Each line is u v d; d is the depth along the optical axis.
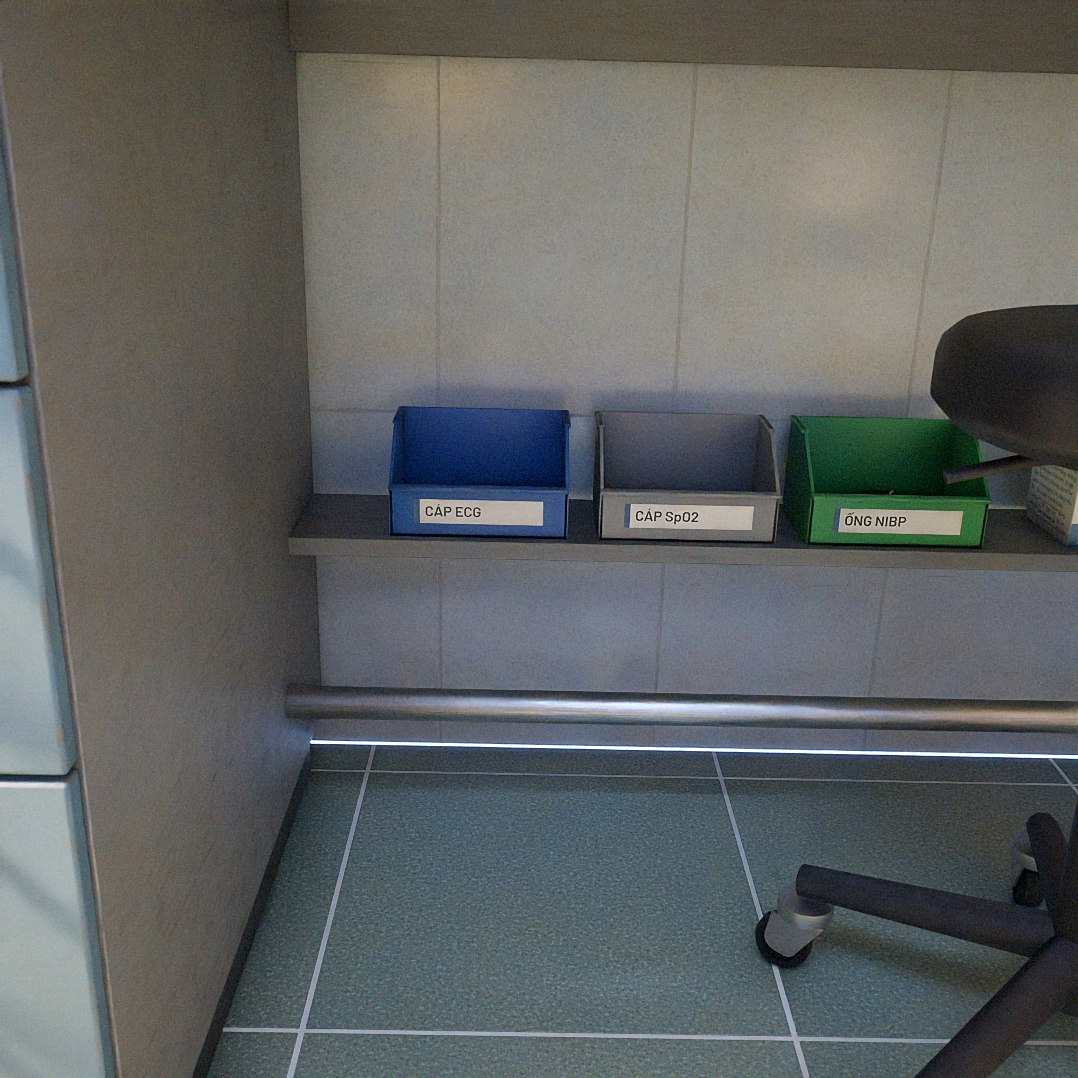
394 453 1.123
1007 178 1.173
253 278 0.950
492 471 1.218
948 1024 0.972
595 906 1.106
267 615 1.030
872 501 1.114
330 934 1.058
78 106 0.576
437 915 1.087
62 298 0.562
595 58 1.074
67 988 0.629
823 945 1.061
